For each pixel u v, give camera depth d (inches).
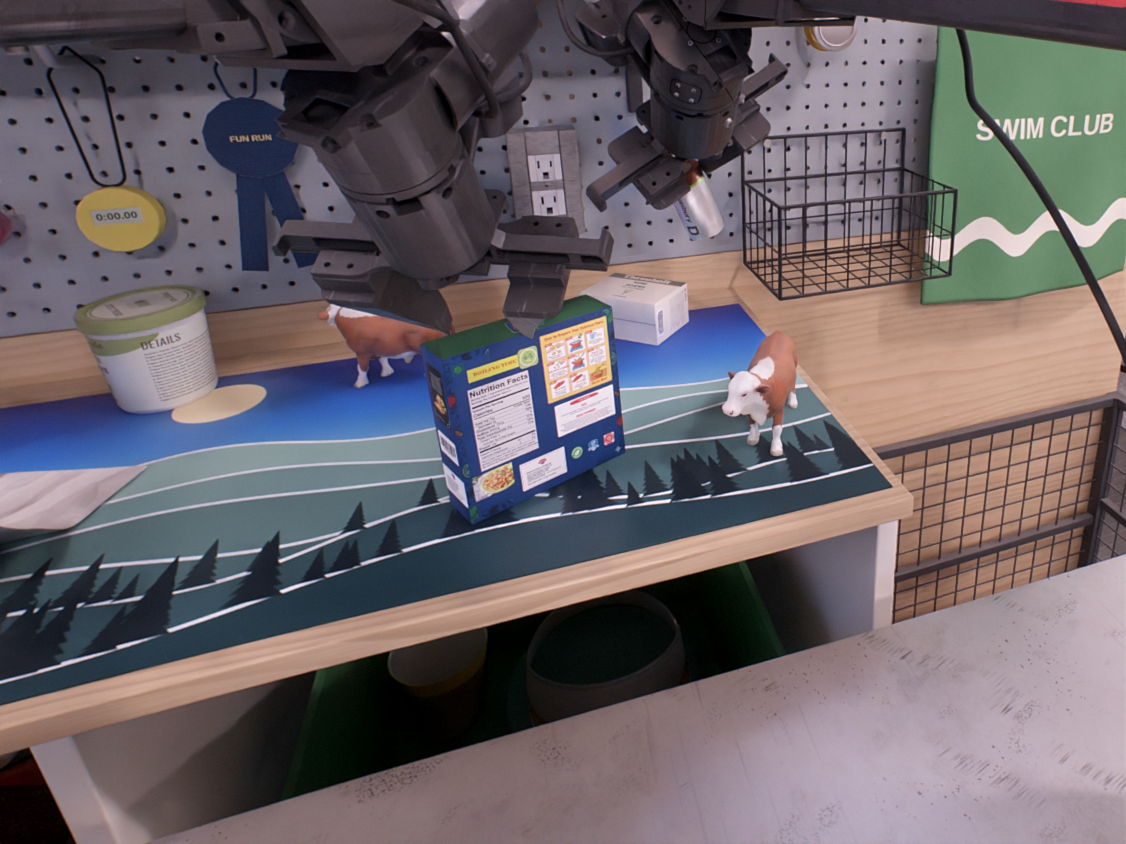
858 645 20.58
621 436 23.92
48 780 16.53
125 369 25.51
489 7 13.10
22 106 26.05
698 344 31.91
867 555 24.23
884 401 44.36
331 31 10.17
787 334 40.46
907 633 20.97
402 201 13.30
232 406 26.88
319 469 23.27
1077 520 53.04
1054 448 51.12
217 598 18.21
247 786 24.38
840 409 43.38
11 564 19.35
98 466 23.40
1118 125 41.57
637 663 33.41
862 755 17.52
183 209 28.71
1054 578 22.96
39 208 27.13
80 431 25.31
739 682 19.44
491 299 34.15
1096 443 51.31
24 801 25.89
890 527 23.36
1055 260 43.03
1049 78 38.97
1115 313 49.04
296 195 29.95
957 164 38.66
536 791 16.68
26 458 23.82
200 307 26.84
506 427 20.85
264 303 30.79
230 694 24.02
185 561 19.42
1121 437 89.97
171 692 16.09
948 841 15.70
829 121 37.35
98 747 17.29
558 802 16.46
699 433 25.38
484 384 20.05
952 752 17.59
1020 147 39.33
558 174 32.07
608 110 33.34
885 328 42.67
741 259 38.05
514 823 16.03
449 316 18.45
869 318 42.05
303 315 31.48
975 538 51.17
